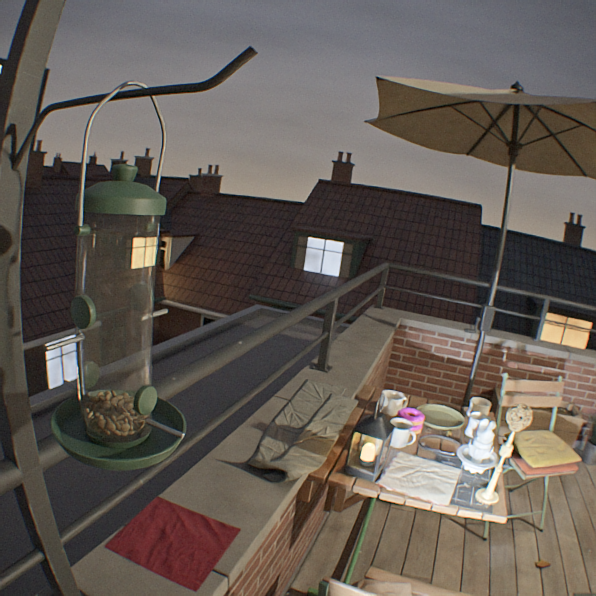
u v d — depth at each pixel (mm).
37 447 460
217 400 3091
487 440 1208
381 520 1971
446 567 1617
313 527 1651
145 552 706
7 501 1488
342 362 2025
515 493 2225
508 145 2131
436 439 1451
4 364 386
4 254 366
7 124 324
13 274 384
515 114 2087
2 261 365
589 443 2542
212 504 915
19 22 303
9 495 1534
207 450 2418
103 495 1792
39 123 328
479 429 1252
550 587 1393
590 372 2687
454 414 1650
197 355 3905
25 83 326
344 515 1992
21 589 1037
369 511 1993
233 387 3359
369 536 1839
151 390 330
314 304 1553
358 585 1031
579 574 1440
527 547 1716
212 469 1058
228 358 956
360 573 1578
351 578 1543
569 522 1884
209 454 1126
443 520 1983
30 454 431
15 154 347
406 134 2711
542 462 1653
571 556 1589
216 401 3073
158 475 2075
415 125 2600
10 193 355
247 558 784
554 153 2481
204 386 3287
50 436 493
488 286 3017
